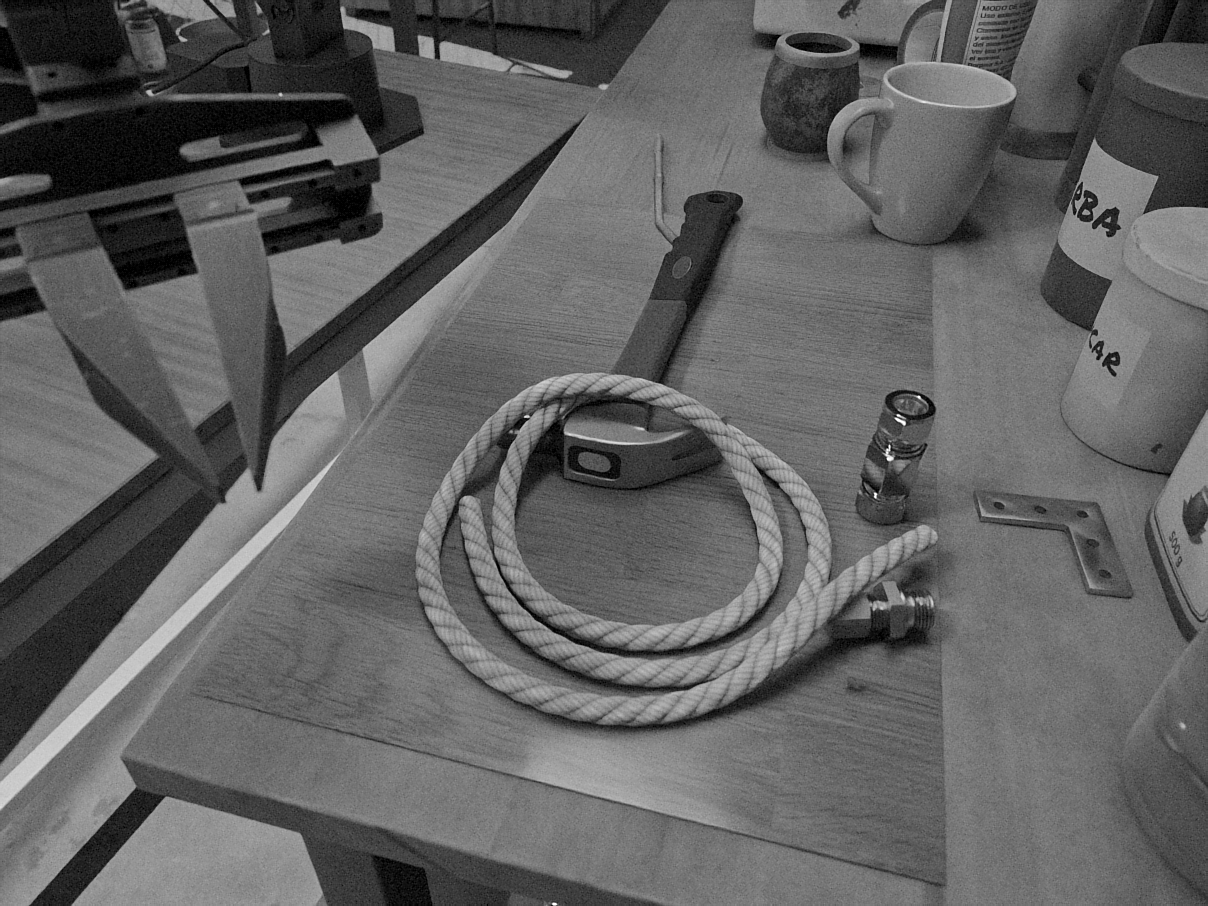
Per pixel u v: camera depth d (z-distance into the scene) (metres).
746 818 0.343
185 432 0.249
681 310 0.568
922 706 0.381
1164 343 0.456
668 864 0.330
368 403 1.606
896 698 0.384
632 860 0.331
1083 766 0.363
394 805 0.345
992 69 0.693
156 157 0.288
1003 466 0.498
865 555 0.445
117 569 1.594
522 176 0.933
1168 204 0.536
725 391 0.542
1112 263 0.571
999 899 0.323
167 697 0.379
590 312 0.604
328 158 0.297
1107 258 0.572
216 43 1.028
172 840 1.235
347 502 0.466
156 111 0.276
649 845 0.336
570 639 0.403
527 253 0.662
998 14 0.663
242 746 0.363
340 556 0.438
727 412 0.527
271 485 1.761
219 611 1.529
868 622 0.393
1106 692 0.389
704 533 0.454
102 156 0.280
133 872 1.202
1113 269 0.572
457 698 0.380
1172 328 0.450
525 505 0.466
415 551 0.441
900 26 0.966
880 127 0.648
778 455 0.499
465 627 0.407
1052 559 0.446
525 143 0.970
